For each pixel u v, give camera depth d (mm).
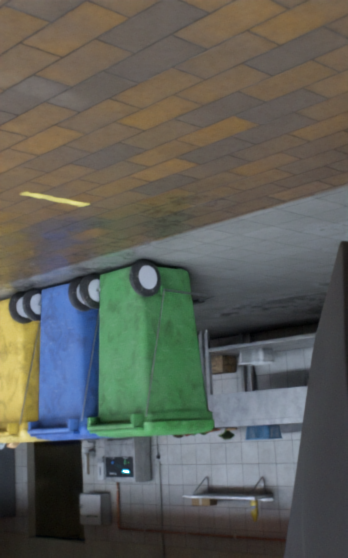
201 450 8206
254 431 7454
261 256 4441
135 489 8839
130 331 4384
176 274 4556
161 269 4491
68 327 4785
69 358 4747
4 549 10481
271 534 7498
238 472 7840
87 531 9342
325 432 54
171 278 4525
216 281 5110
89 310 4798
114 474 8739
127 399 4345
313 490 56
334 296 60
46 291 4971
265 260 4550
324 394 57
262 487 7619
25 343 5125
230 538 7838
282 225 3791
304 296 5845
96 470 9326
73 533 11586
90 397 4673
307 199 3381
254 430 7294
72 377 4709
